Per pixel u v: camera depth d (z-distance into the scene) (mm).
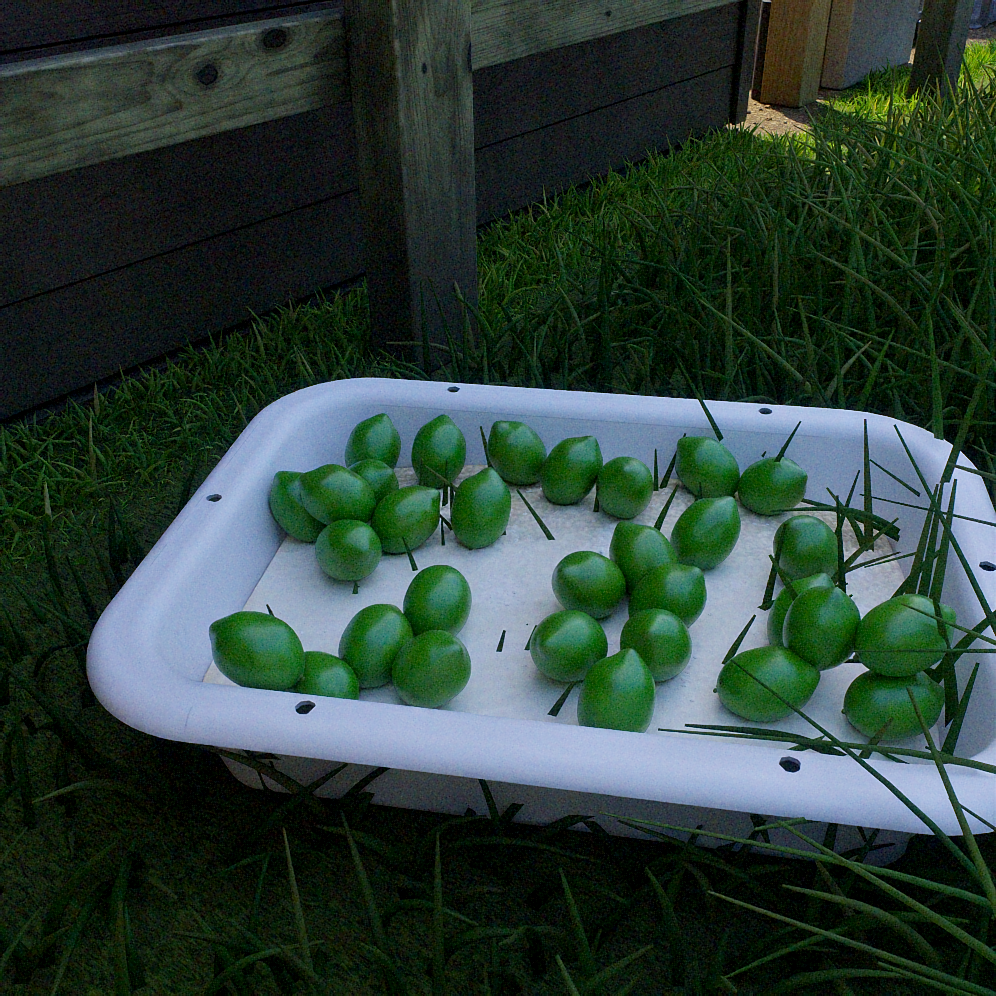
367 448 894
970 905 663
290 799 676
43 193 1123
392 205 1182
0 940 628
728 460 867
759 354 1149
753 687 649
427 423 902
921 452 849
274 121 1327
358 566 769
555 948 640
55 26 1073
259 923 657
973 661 663
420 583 721
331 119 1397
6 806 737
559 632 666
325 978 625
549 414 922
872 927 591
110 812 731
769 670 648
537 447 885
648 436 913
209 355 1301
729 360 1073
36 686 838
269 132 1326
